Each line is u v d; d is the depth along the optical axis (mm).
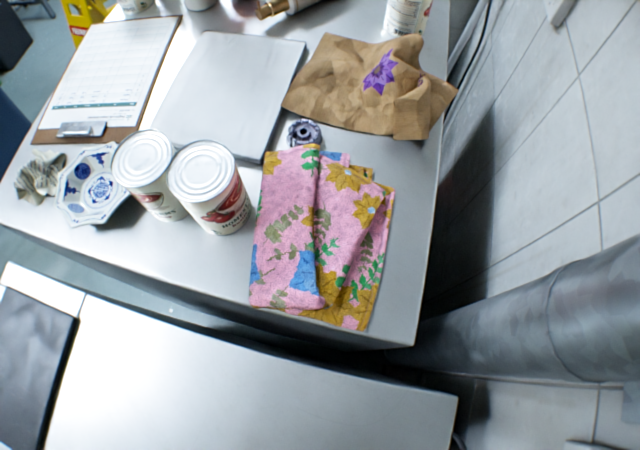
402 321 432
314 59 587
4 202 497
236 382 406
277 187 475
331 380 407
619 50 319
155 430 381
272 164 497
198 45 595
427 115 494
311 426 387
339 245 443
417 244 469
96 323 429
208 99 545
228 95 547
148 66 590
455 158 1030
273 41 596
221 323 1450
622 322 161
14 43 2003
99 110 555
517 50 650
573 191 395
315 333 626
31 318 417
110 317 432
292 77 566
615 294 169
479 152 812
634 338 153
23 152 533
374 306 440
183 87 557
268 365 414
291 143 518
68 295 442
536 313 249
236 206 426
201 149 396
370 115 542
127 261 461
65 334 411
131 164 390
